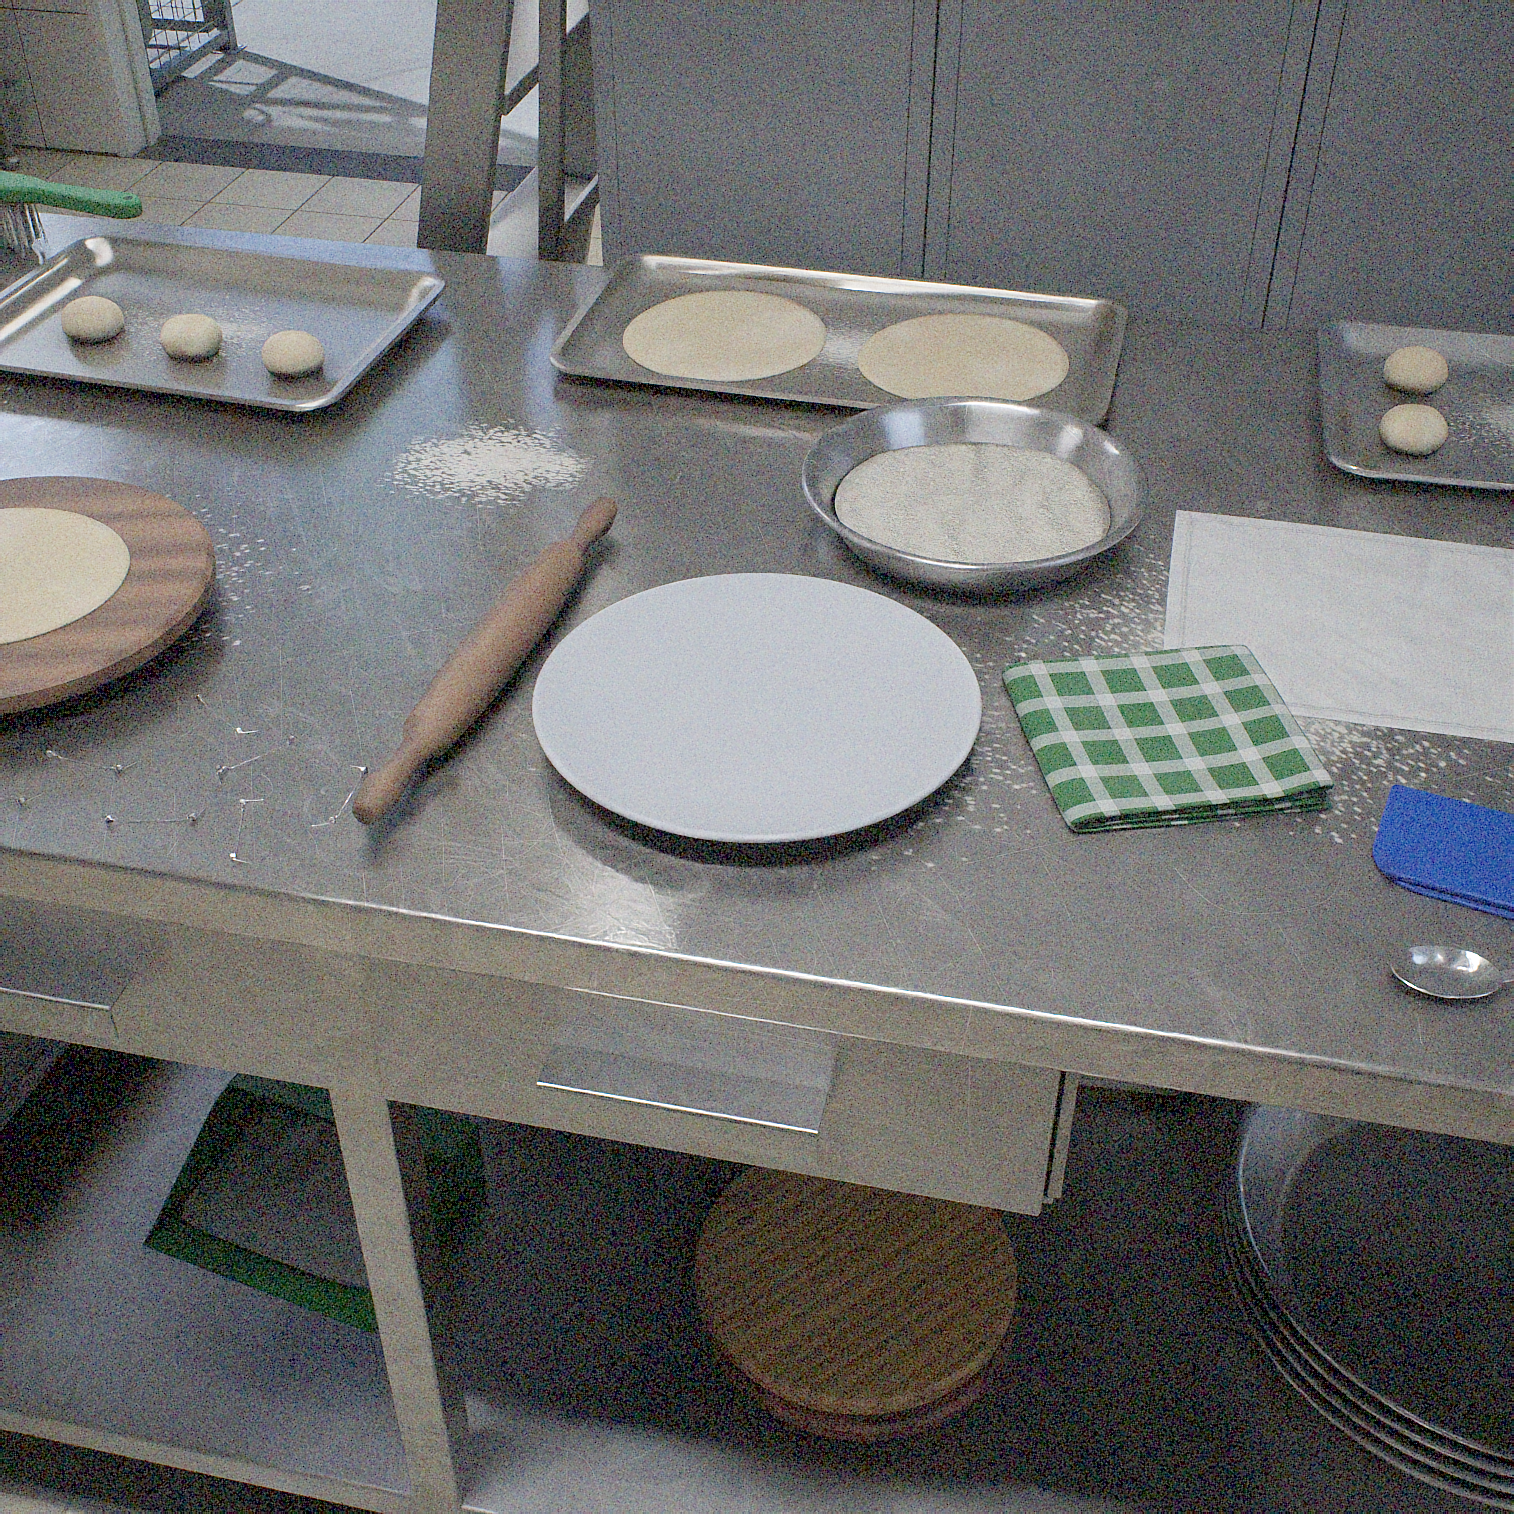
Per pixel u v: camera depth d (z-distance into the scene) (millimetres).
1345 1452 1451
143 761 1115
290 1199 1632
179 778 1102
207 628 1226
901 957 984
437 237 1764
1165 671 1170
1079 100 1549
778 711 1139
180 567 1221
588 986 1012
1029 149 1583
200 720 1147
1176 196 1579
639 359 1524
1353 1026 945
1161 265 1618
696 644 1193
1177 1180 1660
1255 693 1147
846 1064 1022
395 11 4982
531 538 1314
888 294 1615
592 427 1443
